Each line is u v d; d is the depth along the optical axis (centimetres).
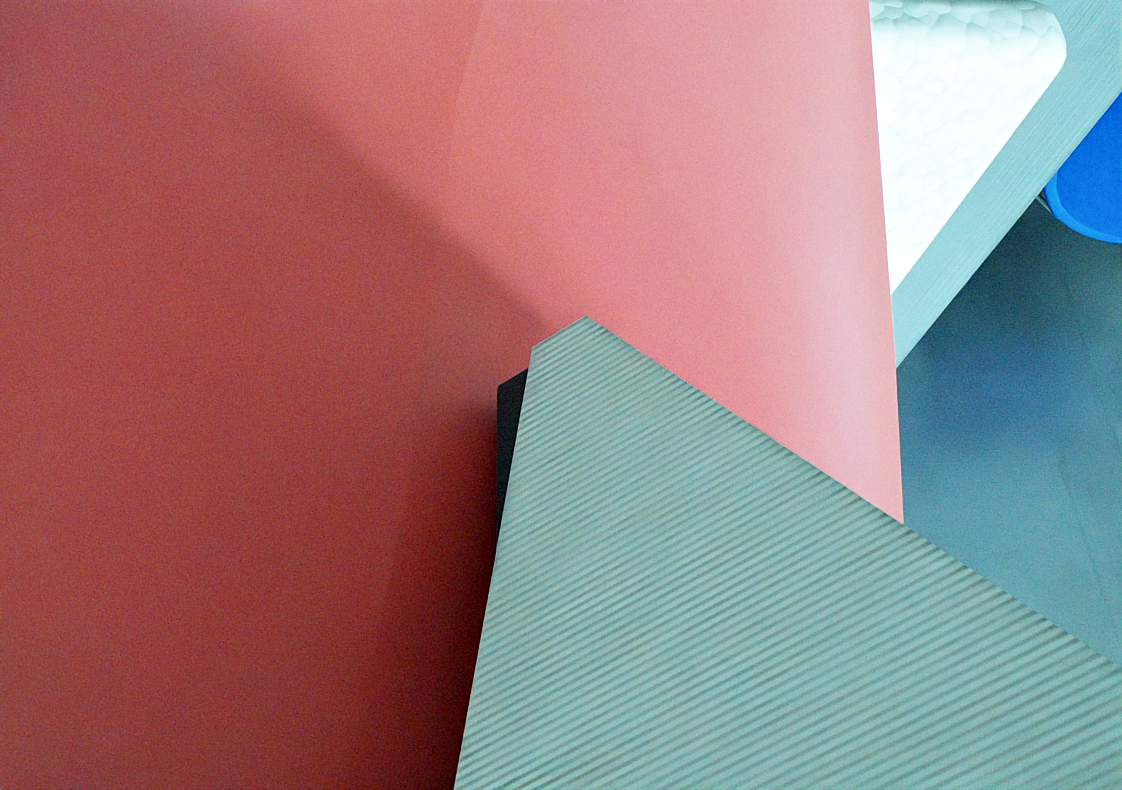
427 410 8.7
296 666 7.9
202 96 8.8
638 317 9.7
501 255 9.3
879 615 6.4
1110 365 205.3
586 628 7.2
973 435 197.5
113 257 8.3
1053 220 211.0
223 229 8.6
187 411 8.1
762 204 10.8
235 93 8.9
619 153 10.0
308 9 9.3
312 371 8.5
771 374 10.4
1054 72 62.3
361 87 9.2
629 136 10.1
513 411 8.7
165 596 7.7
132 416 8.0
